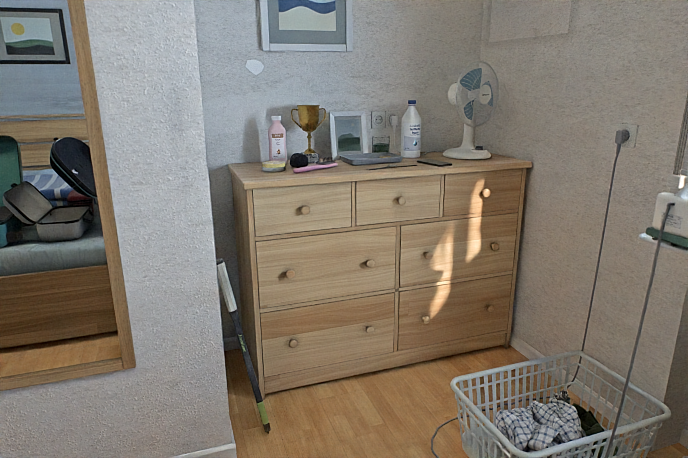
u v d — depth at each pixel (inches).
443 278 84.87
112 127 52.01
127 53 50.66
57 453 59.38
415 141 87.82
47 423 58.04
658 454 67.32
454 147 99.26
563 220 79.48
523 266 89.92
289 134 87.74
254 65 82.71
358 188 75.28
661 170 62.73
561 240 80.34
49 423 58.11
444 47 92.91
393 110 92.93
